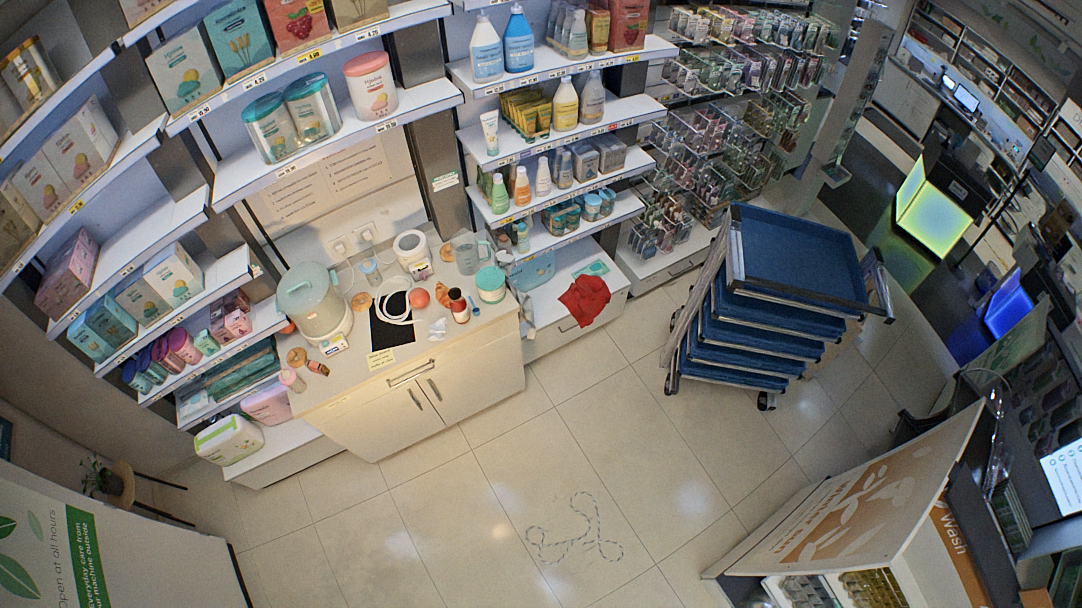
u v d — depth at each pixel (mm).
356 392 1457
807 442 2120
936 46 3254
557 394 2325
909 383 2270
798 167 3465
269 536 1829
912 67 3724
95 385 1162
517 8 978
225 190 916
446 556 1856
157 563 1047
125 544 911
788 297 1415
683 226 2337
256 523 1859
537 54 1226
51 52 353
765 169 2410
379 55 934
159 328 1010
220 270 1124
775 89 1737
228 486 1956
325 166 1263
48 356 877
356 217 1509
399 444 1998
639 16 1143
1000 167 3159
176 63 568
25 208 453
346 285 1612
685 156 2057
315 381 1390
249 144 1030
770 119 1918
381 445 1904
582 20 1084
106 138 589
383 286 1607
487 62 1055
